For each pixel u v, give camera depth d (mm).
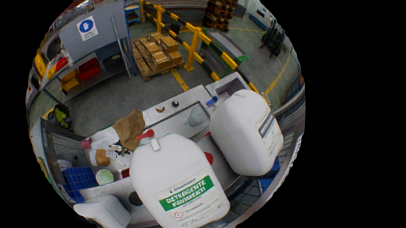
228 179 376
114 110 1717
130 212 301
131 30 2709
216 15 2327
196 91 911
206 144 445
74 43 852
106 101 1775
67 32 658
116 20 948
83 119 1617
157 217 156
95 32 927
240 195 358
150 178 195
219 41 1407
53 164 274
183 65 2070
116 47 1400
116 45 1370
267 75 2323
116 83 1927
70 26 625
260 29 4589
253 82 2128
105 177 601
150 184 188
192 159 215
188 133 767
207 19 2728
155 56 1820
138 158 229
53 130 418
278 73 2505
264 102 282
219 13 2228
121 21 994
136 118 654
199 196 178
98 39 1033
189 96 889
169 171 202
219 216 144
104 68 1771
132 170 212
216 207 161
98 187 337
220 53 1212
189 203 171
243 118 261
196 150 230
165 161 214
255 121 253
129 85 1916
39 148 235
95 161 646
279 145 216
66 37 701
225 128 320
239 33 3200
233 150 319
